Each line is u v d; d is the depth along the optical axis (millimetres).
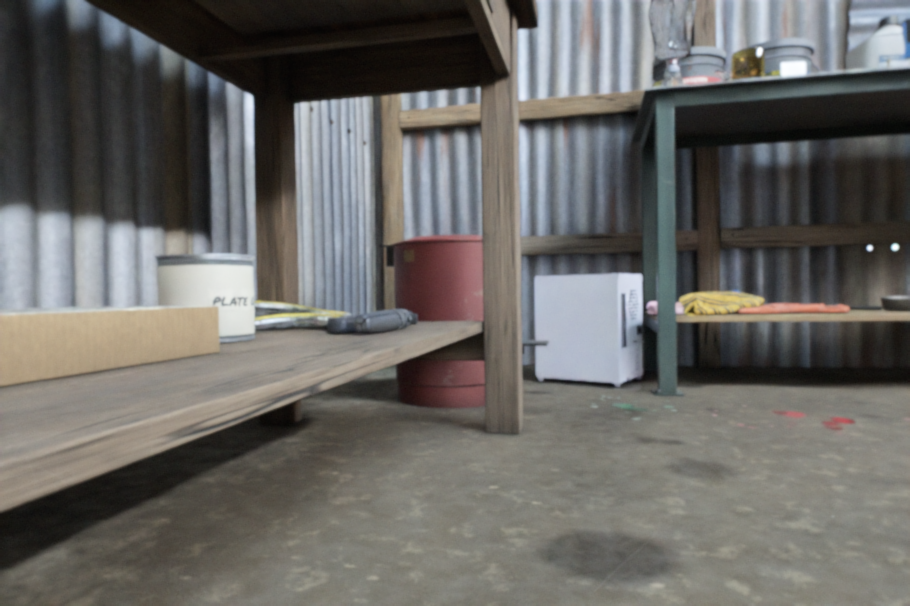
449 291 1511
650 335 2139
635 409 1457
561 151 2355
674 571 623
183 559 671
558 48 2346
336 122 2109
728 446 1110
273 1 960
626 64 2297
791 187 2190
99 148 1079
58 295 1002
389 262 1666
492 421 1240
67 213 1010
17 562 670
